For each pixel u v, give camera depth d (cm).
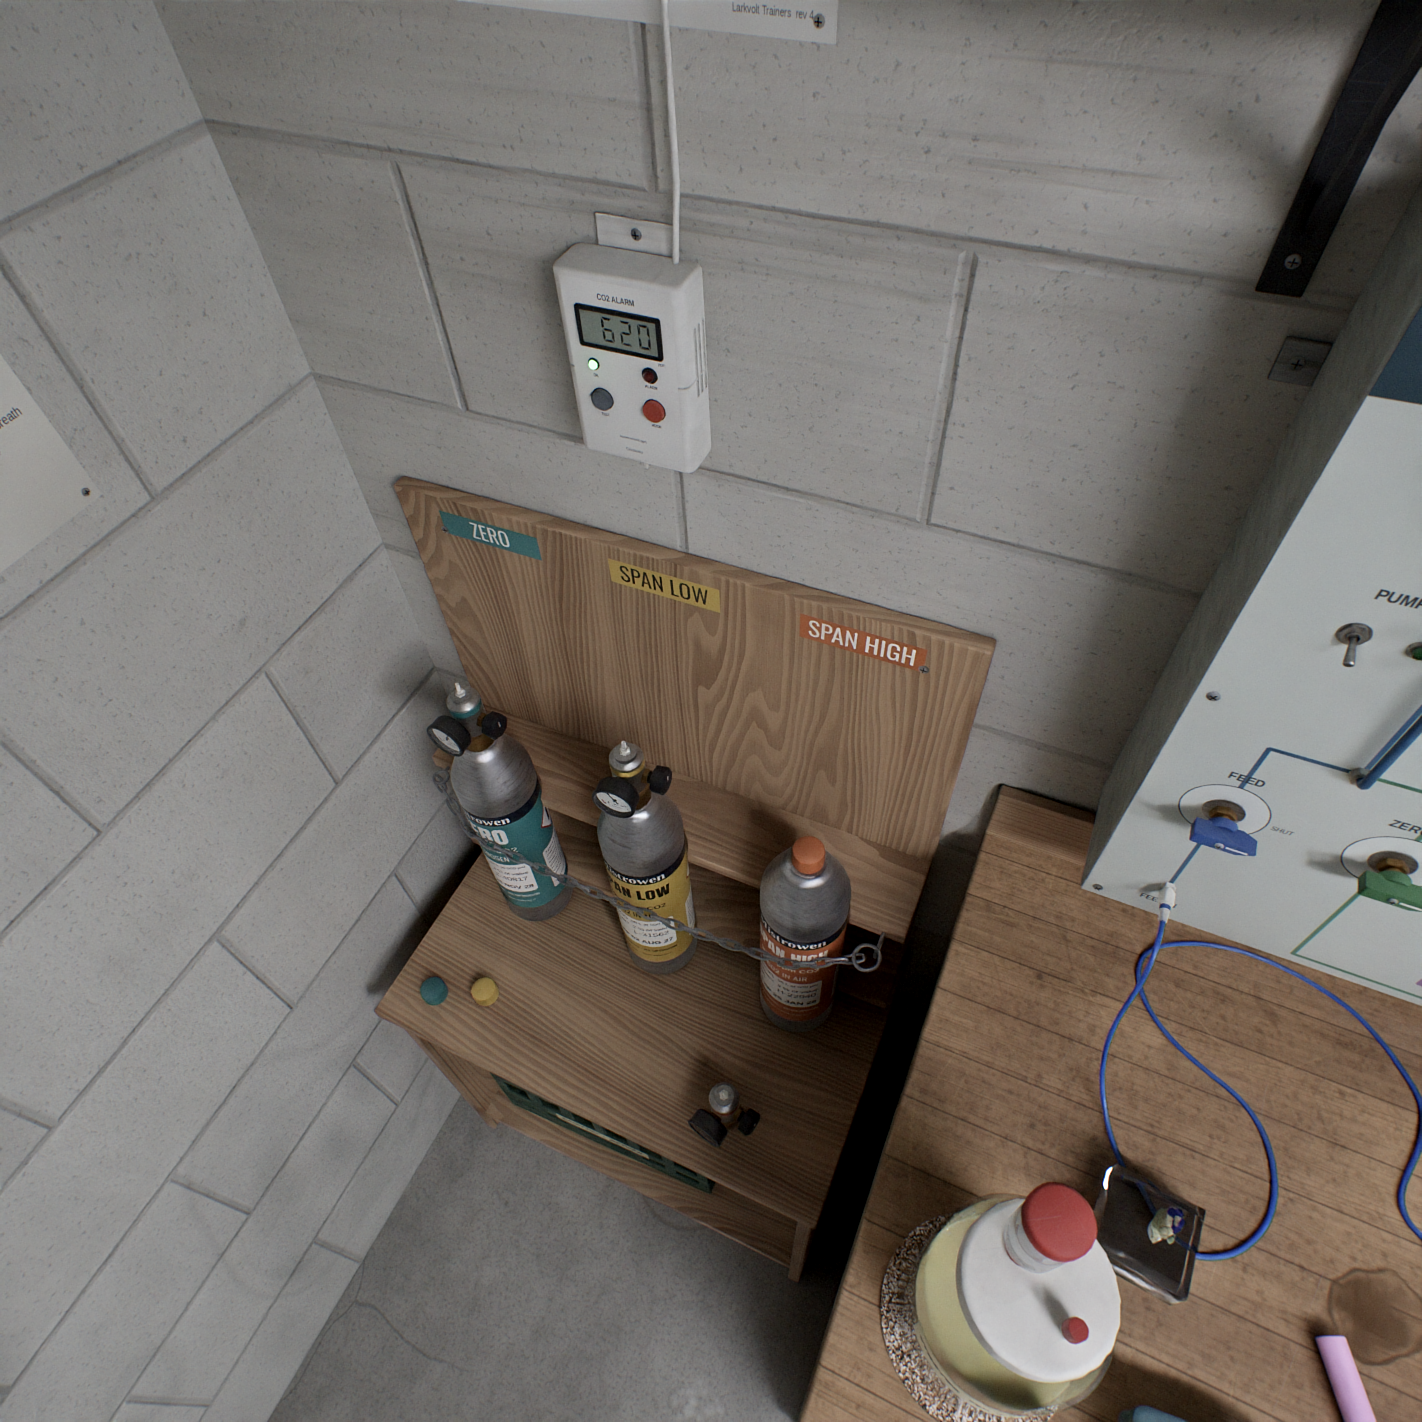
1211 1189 70.2
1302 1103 73.7
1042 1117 73.9
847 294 57.1
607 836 93.5
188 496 76.3
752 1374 136.1
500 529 86.2
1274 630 49.2
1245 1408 62.1
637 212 59.0
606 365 64.1
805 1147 103.1
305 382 83.9
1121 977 80.7
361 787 109.8
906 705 80.4
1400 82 33.8
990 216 50.4
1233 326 49.3
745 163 53.8
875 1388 63.6
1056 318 52.9
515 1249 147.6
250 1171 112.6
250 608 86.0
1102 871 71.2
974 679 74.5
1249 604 48.7
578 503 82.0
